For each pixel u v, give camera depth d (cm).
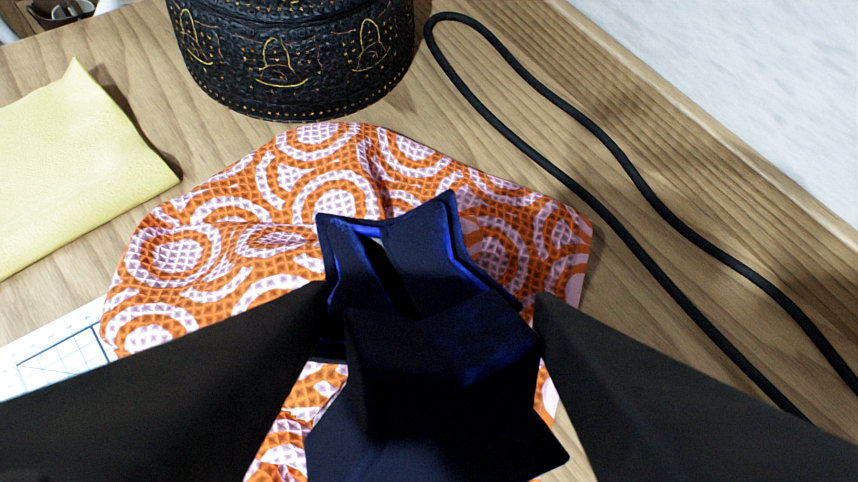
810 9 29.4
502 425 11.9
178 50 44.4
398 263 14.0
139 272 31.4
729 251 38.8
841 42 29.1
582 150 42.5
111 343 29.4
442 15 48.2
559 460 13.0
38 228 33.9
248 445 7.6
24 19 121.7
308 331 11.2
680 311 36.1
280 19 35.4
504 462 12.4
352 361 11.9
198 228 34.5
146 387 6.6
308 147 37.2
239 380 7.3
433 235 14.2
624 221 39.4
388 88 43.4
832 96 30.7
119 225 36.0
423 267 14.0
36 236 33.8
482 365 11.3
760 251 37.9
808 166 33.8
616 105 41.7
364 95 41.7
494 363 11.3
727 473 5.4
